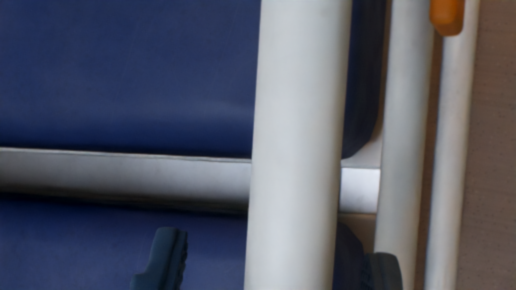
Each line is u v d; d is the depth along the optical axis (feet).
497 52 3.477
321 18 0.725
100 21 1.727
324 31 0.727
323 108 0.734
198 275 1.661
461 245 3.579
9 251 1.859
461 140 1.875
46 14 1.783
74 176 2.452
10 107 1.845
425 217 3.638
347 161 1.951
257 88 0.761
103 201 1.985
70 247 1.792
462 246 3.578
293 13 0.727
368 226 1.938
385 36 1.898
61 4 1.766
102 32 1.726
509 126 3.472
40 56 1.796
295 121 0.731
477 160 3.533
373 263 0.889
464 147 1.886
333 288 1.610
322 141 0.736
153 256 0.864
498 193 3.504
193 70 1.642
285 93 0.733
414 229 1.303
